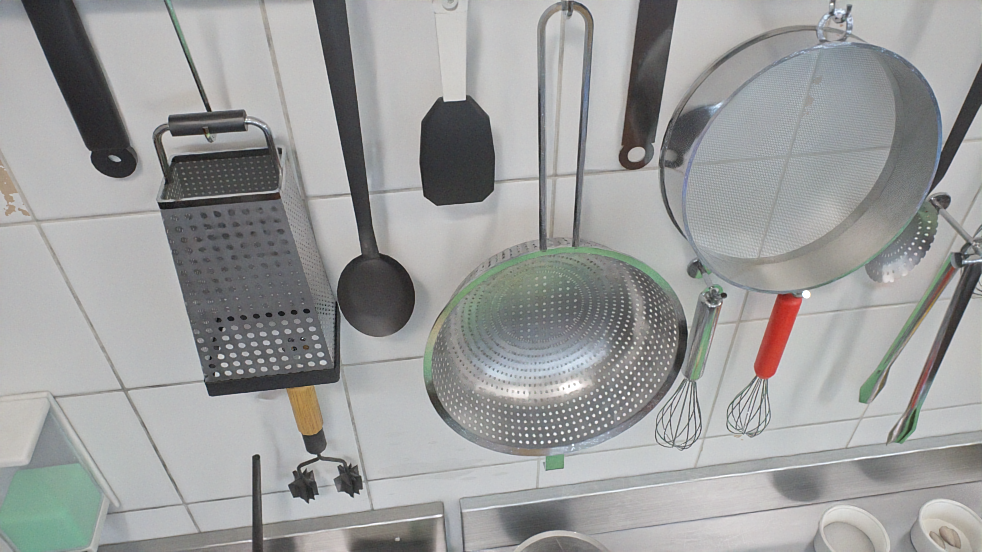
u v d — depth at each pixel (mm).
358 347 732
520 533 976
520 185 631
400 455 859
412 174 608
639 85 578
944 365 896
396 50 537
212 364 638
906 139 612
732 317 783
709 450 946
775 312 730
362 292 643
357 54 534
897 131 613
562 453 722
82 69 499
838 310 800
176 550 885
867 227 639
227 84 535
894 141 628
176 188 586
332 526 906
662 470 962
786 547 991
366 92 555
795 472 974
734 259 662
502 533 969
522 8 529
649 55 562
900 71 568
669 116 607
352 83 493
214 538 895
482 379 734
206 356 626
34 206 578
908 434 807
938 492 1051
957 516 998
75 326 663
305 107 556
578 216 579
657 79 577
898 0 567
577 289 718
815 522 1018
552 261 689
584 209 658
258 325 694
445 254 670
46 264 615
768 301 774
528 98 578
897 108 613
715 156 640
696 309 714
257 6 502
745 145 637
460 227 652
